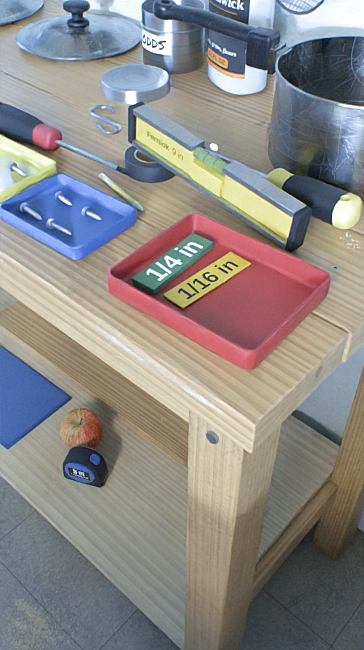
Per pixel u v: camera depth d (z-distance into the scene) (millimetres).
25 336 1340
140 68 850
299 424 1199
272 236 586
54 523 1049
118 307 524
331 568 1254
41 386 1257
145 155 693
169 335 500
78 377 1257
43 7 1071
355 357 1081
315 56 710
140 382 618
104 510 1065
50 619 1179
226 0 755
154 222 614
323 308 525
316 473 1120
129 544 1021
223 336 496
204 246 569
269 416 452
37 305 690
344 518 1165
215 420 471
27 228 587
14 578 1235
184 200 643
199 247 568
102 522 1049
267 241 593
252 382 465
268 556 1028
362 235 605
